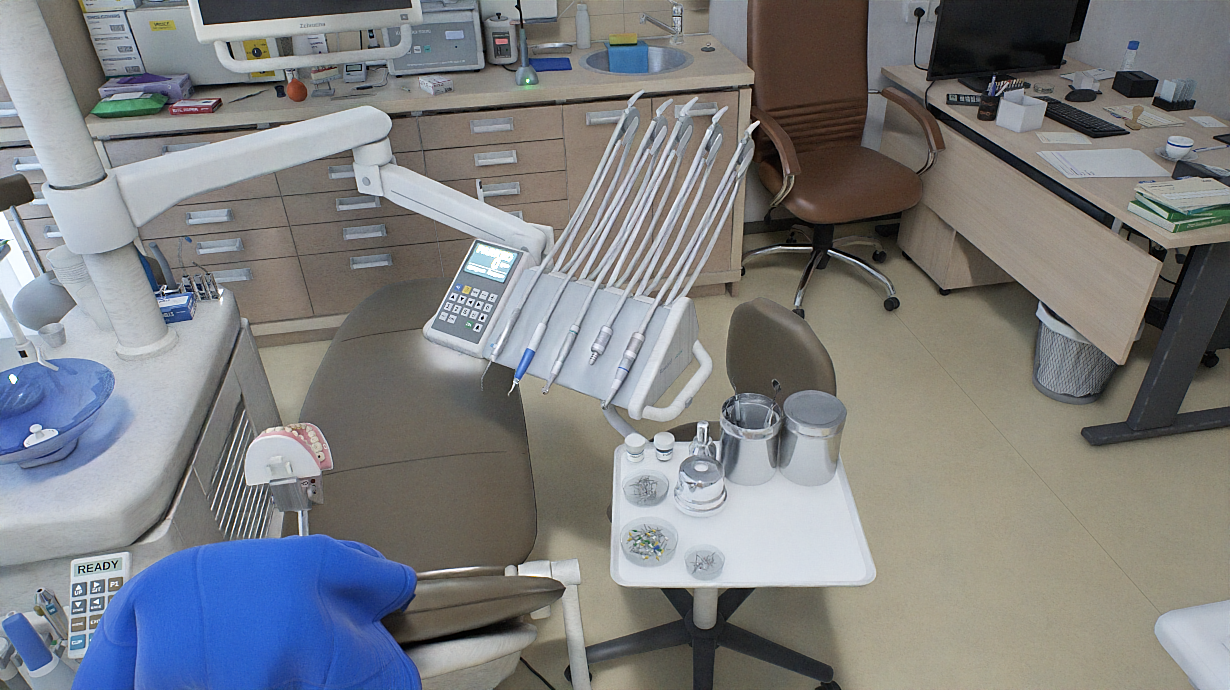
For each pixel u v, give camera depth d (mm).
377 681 669
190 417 1361
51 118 1230
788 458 1349
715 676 1889
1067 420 2618
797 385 1530
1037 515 2280
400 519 1606
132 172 1347
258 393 1743
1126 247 2209
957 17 2956
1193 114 2795
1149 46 3637
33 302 2091
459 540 1571
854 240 3364
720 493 1306
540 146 2823
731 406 1381
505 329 1491
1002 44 3050
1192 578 2087
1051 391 2698
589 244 1535
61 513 1146
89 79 2630
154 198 1372
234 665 608
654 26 3201
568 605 1501
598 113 2795
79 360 1460
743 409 1393
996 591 2068
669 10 3179
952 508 2311
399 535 1578
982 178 2816
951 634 1967
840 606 2042
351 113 1578
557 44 3097
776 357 1549
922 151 3183
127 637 618
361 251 2916
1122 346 2267
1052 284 2524
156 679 605
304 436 905
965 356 2927
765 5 2975
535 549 2224
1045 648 1929
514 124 2766
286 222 2810
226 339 1578
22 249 2702
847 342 3021
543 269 1531
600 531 2272
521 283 1535
